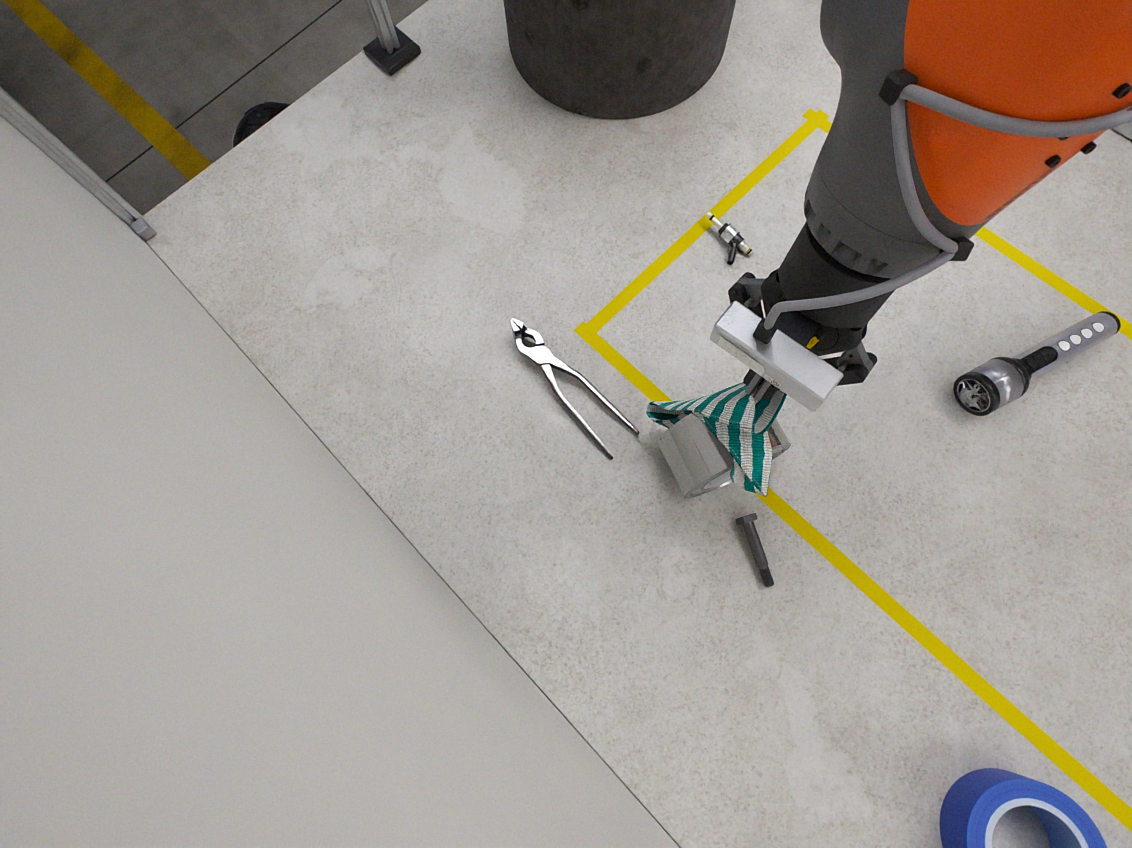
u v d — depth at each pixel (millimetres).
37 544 147
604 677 656
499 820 258
